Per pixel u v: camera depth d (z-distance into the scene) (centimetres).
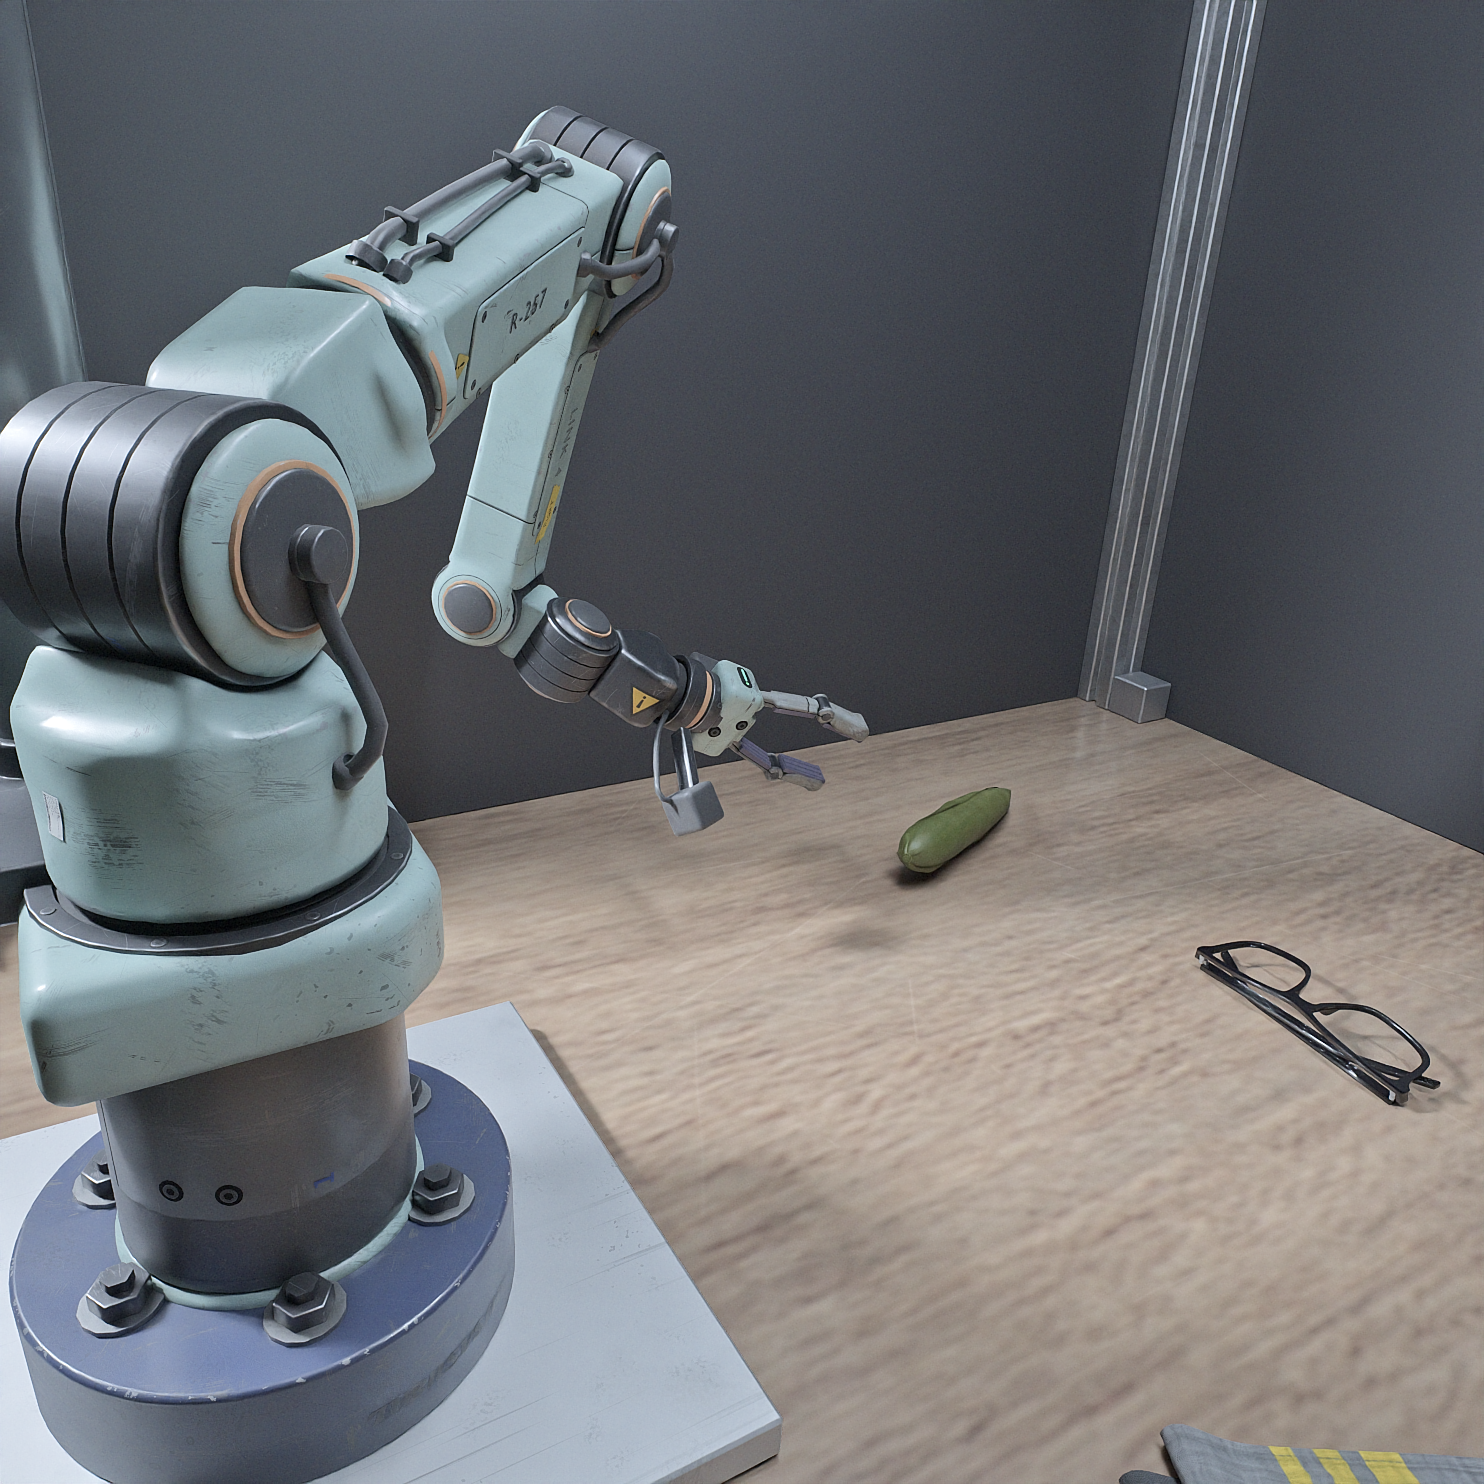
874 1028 64.4
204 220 64.8
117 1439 36.1
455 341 40.0
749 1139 55.8
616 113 73.9
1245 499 100.7
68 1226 40.9
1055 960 71.6
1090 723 109.6
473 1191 43.0
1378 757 93.9
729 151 78.5
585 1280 45.4
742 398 85.6
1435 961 73.6
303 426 32.9
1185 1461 40.4
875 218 85.8
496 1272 42.2
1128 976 70.3
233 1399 35.3
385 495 37.6
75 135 60.6
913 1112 58.1
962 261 91.0
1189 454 104.9
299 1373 36.1
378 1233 40.8
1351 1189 54.6
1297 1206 53.5
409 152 68.8
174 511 29.1
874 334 89.3
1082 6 88.2
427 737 82.7
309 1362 36.4
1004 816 90.1
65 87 59.7
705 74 75.8
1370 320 88.9
